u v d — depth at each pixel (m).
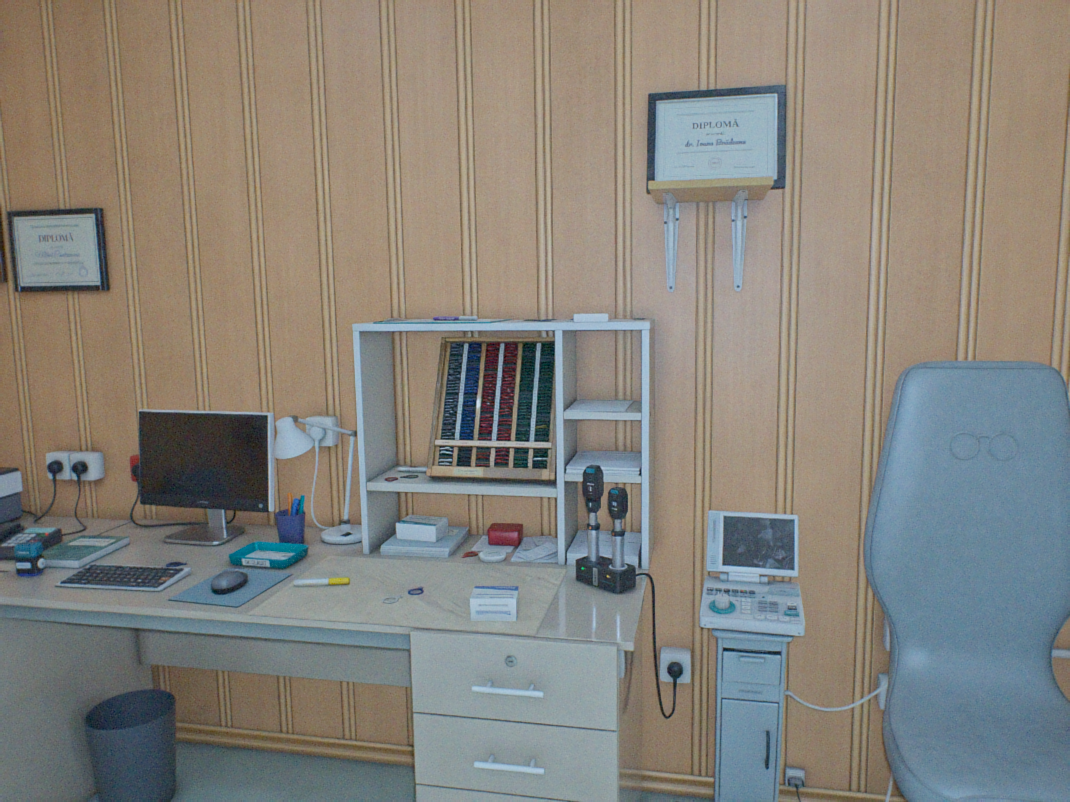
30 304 2.535
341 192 2.283
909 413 1.869
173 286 2.427
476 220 2.219
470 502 2.330
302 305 2.352
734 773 2.040
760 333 2.106
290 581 1.965
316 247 2.320
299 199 2.311
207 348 2.432
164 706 2.389
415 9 2.173
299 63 2.258
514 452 2.119
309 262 2.330
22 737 2.090
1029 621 1.844
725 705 1.973
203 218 2.378
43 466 2.605
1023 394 1.814
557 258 2.186
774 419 2.128
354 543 2.259
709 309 2.124
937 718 1.743
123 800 2.211
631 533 2.213
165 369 2.470
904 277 2.019
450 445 2.146
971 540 1.849
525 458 2.090
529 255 2.200
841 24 1.972
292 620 1.742
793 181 2.044
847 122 1.998
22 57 2.426
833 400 2.092
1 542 2.227
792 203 2.052
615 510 1.860
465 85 2.177
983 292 1.988
